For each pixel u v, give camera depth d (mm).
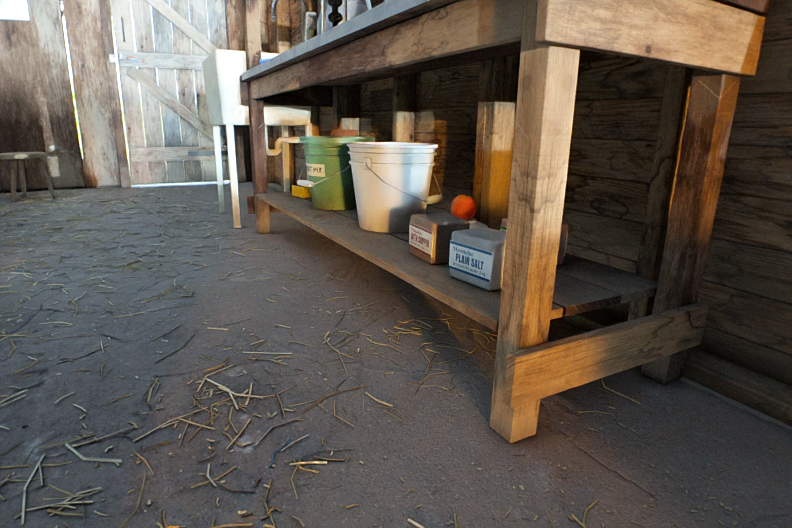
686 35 699
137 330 1207
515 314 739
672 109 962
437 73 1840
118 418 837
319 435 807
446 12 805
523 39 651
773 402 856
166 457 741
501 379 789
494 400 813
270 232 2381
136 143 4072
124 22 3795
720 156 860
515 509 652
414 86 1980
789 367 903
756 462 744
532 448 781
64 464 715
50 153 3818
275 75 1770
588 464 743
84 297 1433
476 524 626
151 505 643
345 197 1820
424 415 870
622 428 836
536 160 660
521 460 752
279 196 2185
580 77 1259
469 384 980
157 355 1077
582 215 1314
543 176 665
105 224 2526
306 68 1459
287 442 782
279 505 652
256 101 2171
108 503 643
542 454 767
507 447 783
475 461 749
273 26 3713
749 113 911
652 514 641
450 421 853
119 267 1749
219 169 2811
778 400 851
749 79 904
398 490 685
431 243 1084
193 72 4135
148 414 852
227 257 1909
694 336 942
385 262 1126
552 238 706
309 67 1434
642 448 781
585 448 782
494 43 718
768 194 901
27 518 609
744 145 929
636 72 1115
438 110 1862
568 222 1361
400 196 1403
